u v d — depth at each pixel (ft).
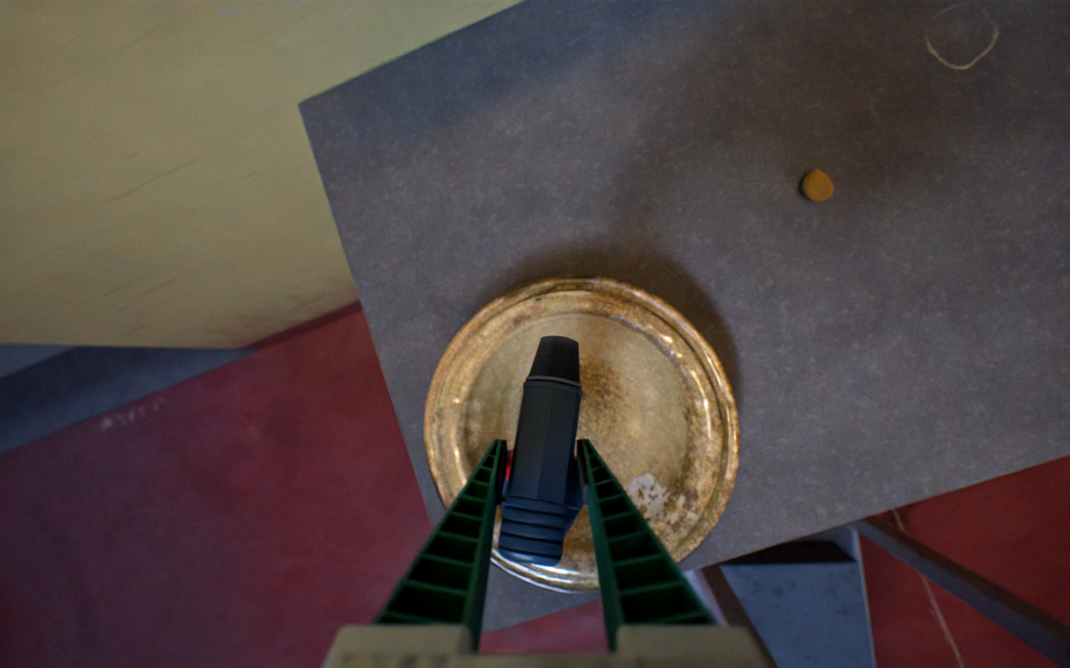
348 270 3.176
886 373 1.237
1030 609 1.864
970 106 1.254
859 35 1.306
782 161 1.311
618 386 1.301
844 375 1.250
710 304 1.310
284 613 4.156
